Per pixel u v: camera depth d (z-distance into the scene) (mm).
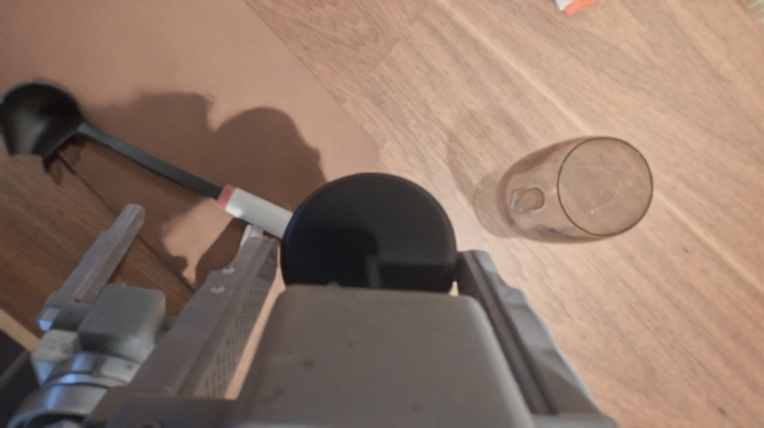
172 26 437
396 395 54
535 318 141
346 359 60
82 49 430
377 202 190
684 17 484
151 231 433
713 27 486
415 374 58
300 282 180
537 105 470
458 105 463
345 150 449
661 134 480
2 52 424
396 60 458
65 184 430
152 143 434
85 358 257
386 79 457
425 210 187
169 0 437
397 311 72
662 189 480
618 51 477
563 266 470
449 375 58
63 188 430
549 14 472
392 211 188
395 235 184
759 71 490
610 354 473
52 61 427
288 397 52
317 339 63
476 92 464
